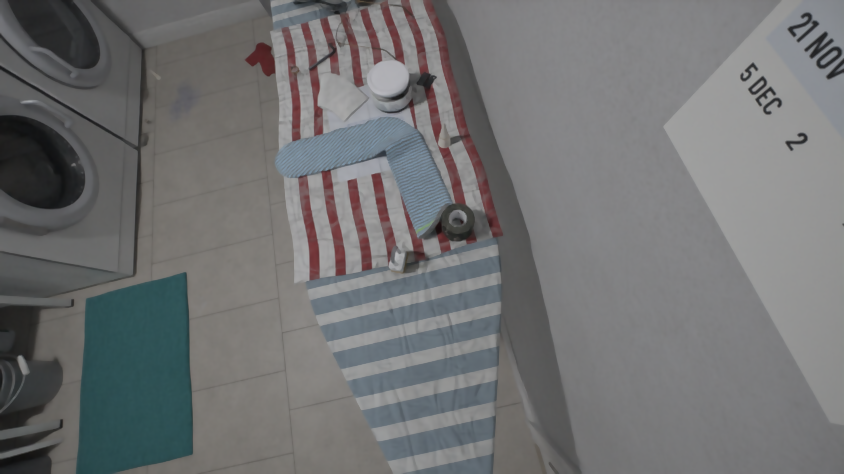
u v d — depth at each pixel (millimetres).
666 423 391
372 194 702
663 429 400
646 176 323
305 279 664
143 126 1952
